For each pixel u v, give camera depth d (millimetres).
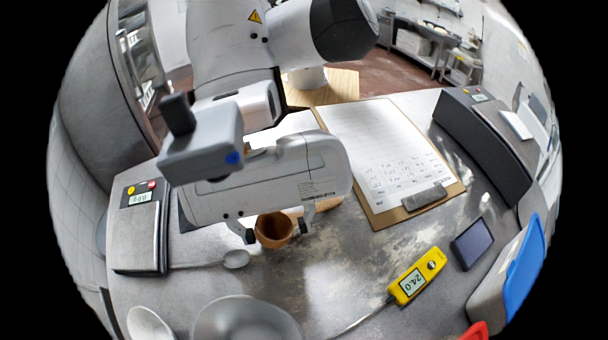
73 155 556
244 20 142
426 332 169
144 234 235
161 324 167
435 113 445
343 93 752
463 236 249
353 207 309
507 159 266
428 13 2534
